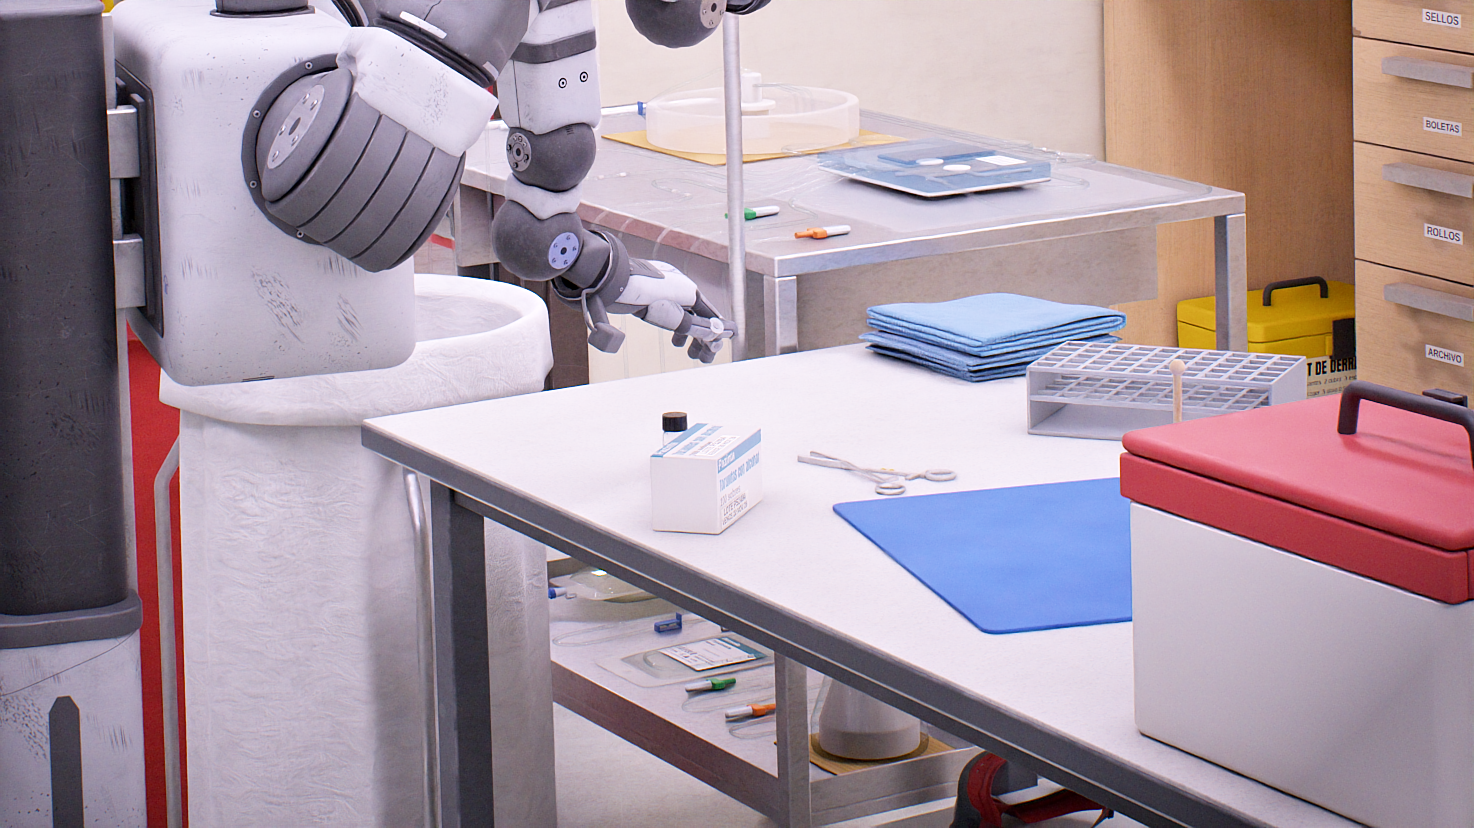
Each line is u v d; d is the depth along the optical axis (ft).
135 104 8.106
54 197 7.939
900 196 12.782
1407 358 19.594
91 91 7.951
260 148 7.825
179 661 12.962
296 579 11.624
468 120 7.627
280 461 11.579
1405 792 7.378
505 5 7.669
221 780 11.797
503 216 9.700
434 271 26.109
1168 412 10.850
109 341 8.033
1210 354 10.803
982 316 11.635
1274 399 10.414
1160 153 21.832
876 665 8.735
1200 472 7.820
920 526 9.720
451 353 11.531
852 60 20.971
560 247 9.673
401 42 7.581
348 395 11.448
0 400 7.975
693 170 13.412
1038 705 8.290
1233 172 22.100
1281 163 22.264
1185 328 21.820
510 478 10.371
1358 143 19.775
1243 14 22.029
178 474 12.891
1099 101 21.813
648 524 9.855
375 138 7.541
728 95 11.702
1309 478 7.605
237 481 11.623
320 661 11.660
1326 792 7.575
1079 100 21.744
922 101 21.221
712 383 11.430
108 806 8.070
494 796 11.773
